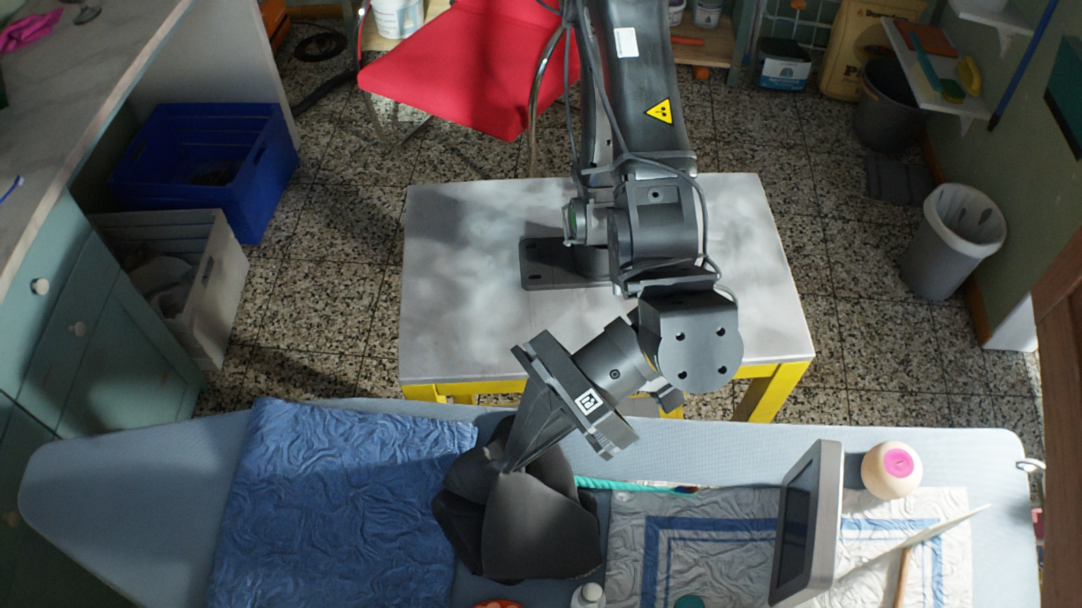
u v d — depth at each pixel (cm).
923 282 193.1
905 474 71.1
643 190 55.0
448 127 235.5
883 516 72.8
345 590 68.5
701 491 75.3
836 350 188.4
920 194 220.7
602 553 72.0
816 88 250.4
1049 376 45.3
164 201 194.4
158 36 130.8
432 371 81.5
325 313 195.0
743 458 77.6
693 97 244.9
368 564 70.2
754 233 92.7
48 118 116.0
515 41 190.9
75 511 72.7
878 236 210.9
